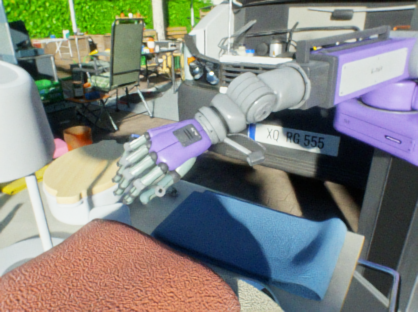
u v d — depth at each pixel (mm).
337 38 615
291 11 2286
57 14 7257
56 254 332
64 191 652
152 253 327
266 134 1890
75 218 673
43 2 6901
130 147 492
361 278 1235
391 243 1080
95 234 362
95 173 725
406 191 997
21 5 6550
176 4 10519
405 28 1961
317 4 2182
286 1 2289
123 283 290
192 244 610
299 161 1843
